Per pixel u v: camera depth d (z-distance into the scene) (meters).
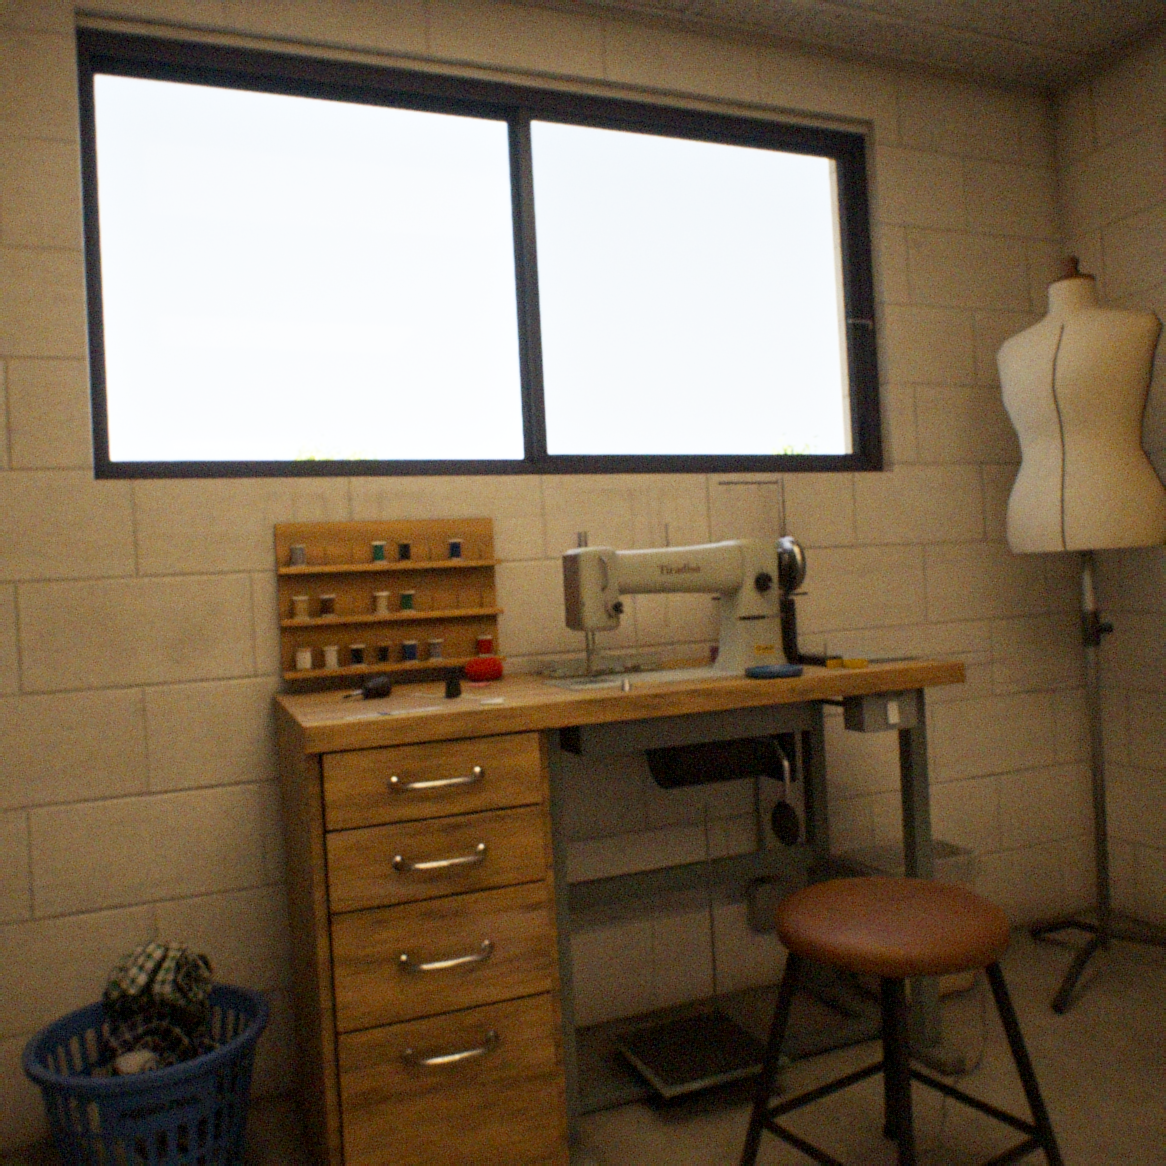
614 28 2.254
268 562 1.955
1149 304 2.499
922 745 1.937
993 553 2.621
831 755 2.422
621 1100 1.831
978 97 2.640
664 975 2.247
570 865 2.170
